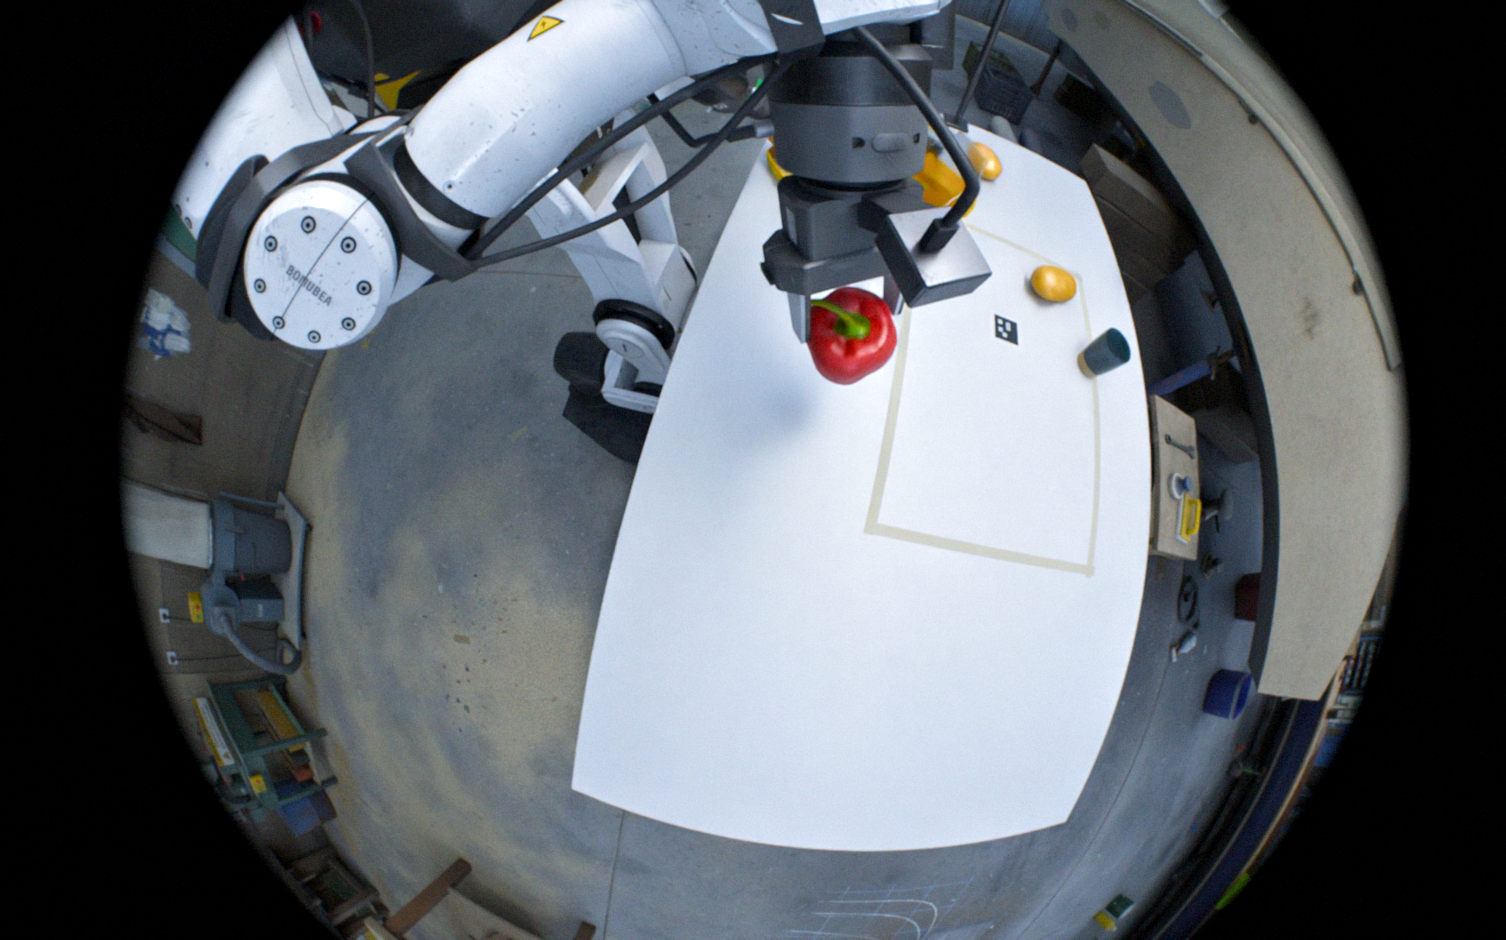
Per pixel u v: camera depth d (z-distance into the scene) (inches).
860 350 11.22
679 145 59.69
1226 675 31.98
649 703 14.87
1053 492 17.14
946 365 18.57
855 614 15.91
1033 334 19.23
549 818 34.05
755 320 18.94
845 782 13.99
